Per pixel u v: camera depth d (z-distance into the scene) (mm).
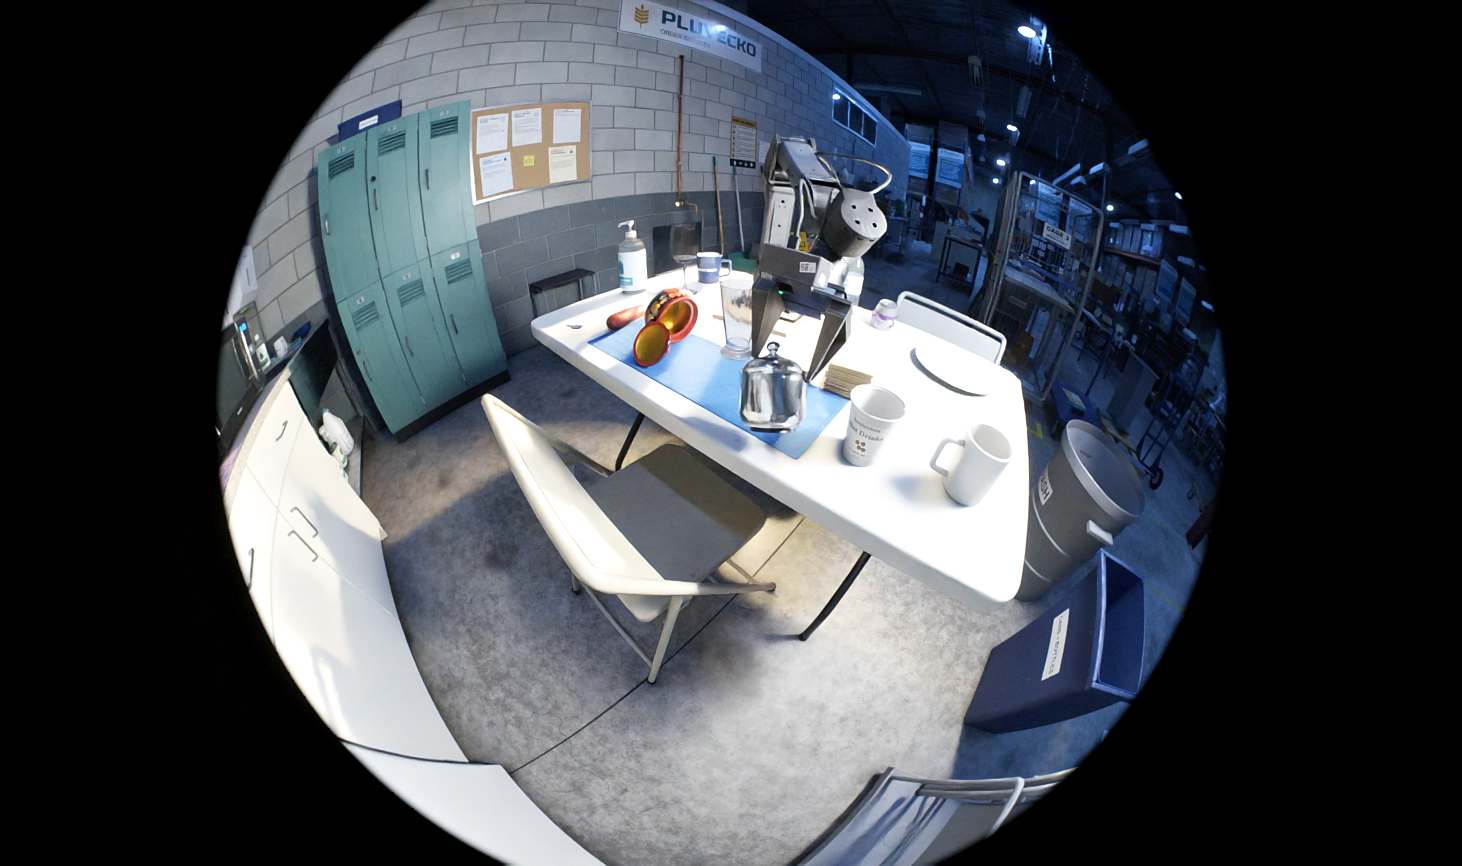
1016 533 335
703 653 825
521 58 988
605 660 776
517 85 1131
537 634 804
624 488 786
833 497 410
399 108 543
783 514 1252
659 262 2907
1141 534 777
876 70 5950
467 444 1463
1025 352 1976
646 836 303
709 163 2713
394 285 1062
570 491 492
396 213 885
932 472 440
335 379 1080
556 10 818
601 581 296
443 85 748
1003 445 363
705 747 578
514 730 514
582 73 1375
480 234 1598
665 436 1586
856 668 759
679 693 715
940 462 456
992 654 661
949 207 10827
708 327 801
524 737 505
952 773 363
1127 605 269
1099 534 479
